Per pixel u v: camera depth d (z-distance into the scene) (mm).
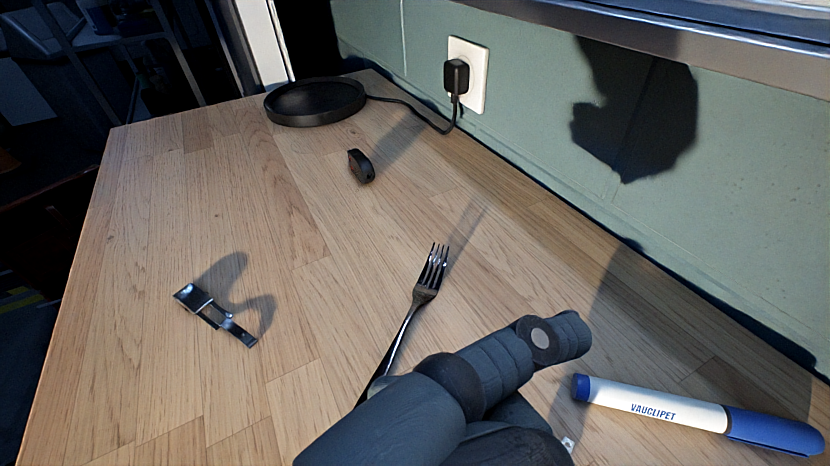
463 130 554
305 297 327
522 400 109
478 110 485
